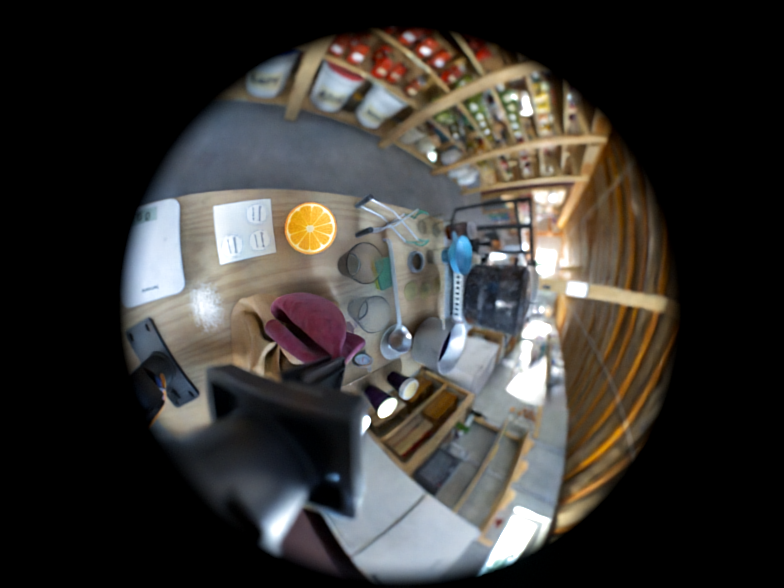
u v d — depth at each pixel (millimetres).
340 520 413
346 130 885
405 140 1119
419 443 1253
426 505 523
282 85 314
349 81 413
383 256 443
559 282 781
